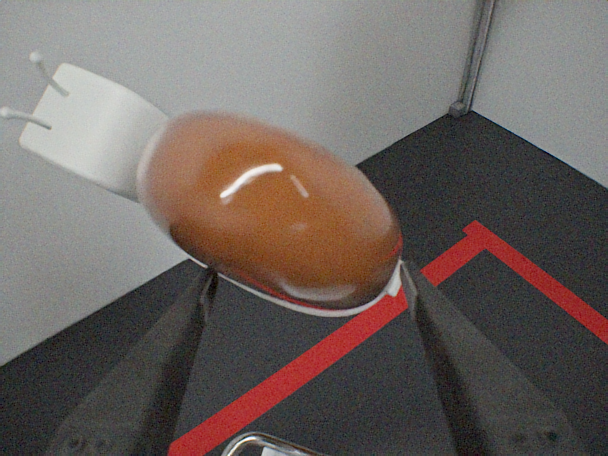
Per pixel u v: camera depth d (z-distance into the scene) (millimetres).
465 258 468
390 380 383
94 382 399
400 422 358
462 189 540
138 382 103
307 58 422
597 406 348
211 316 442
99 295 445
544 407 89
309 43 412
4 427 371
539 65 522
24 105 288
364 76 489
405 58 513
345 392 379
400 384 380
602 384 361
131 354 115
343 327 423
